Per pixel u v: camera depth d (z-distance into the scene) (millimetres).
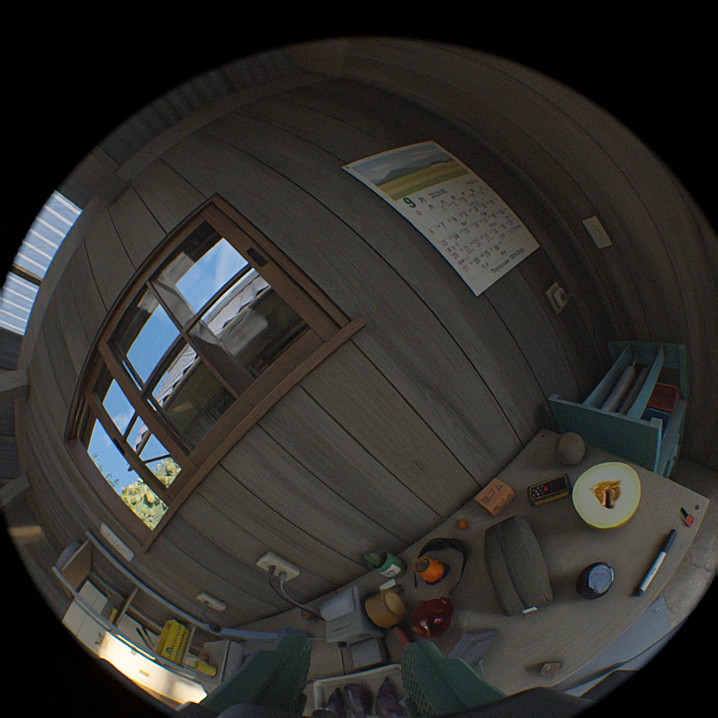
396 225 460
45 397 301
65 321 292
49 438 325
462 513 610
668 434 334
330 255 457
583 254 520
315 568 614
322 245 448
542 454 556
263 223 410
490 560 321
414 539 643
